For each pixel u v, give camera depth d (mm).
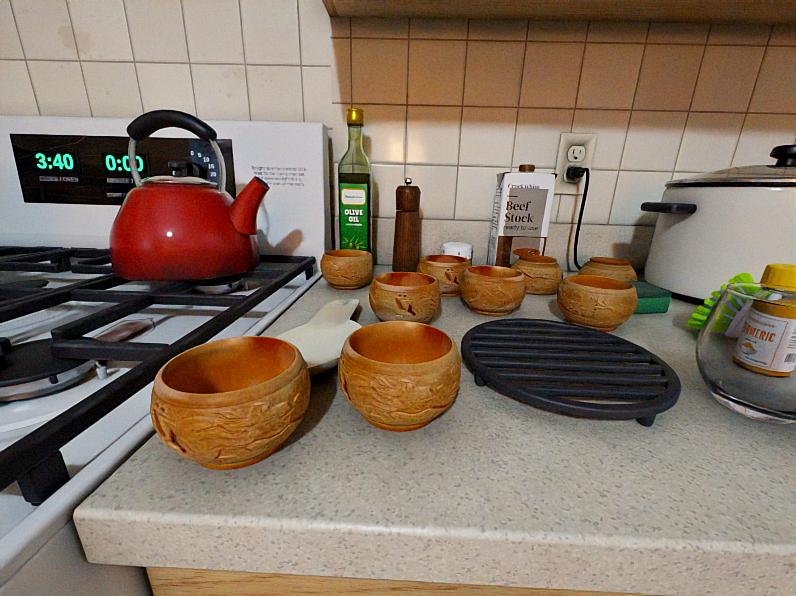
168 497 179
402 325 279
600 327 414
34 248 672
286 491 185
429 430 235
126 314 372
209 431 171
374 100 669
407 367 207
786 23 606
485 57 641
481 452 217
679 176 693
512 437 231
